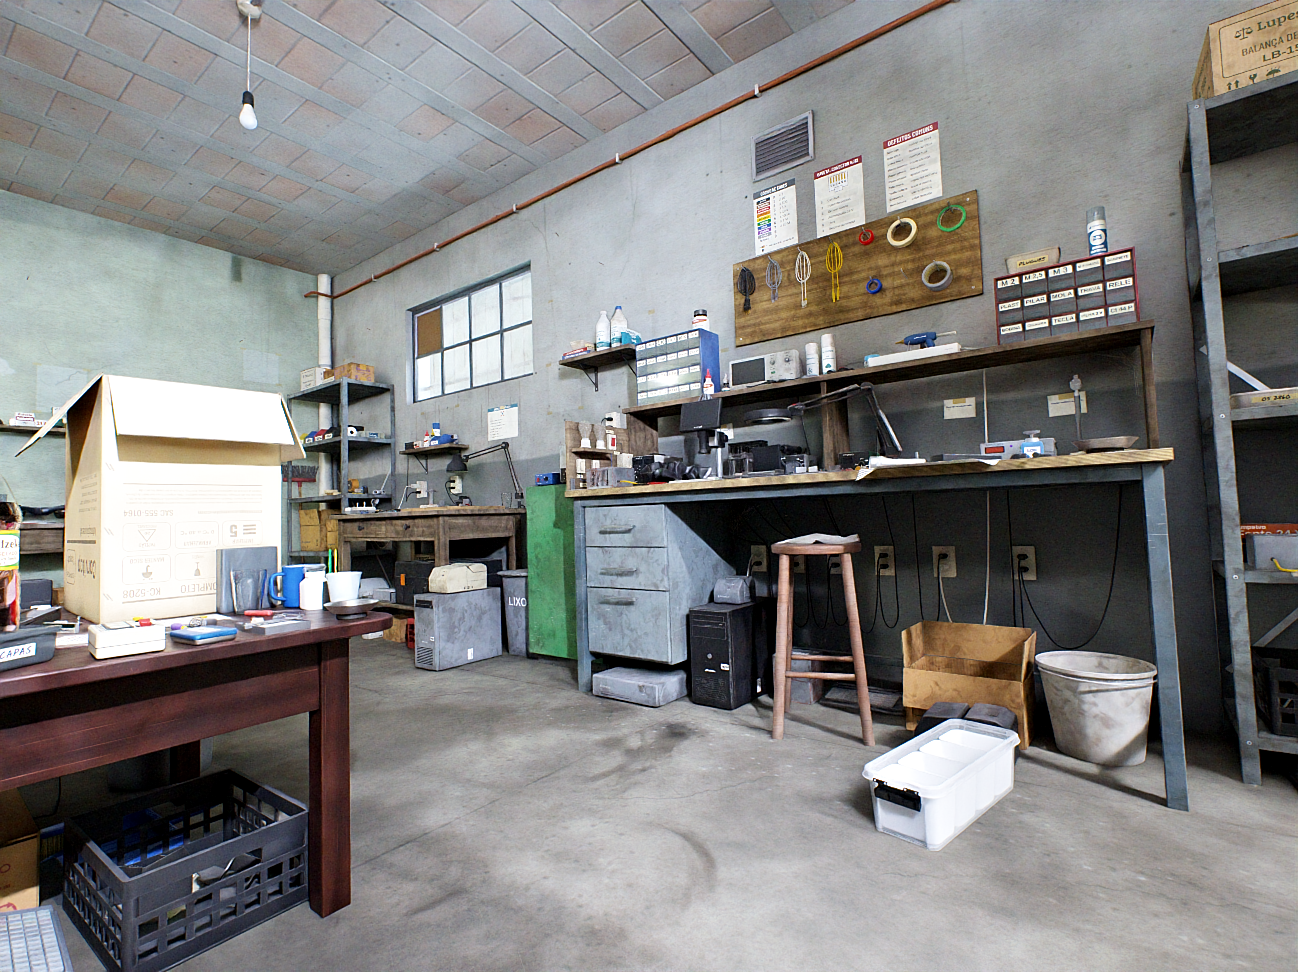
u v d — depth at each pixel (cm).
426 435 433.0
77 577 140.4
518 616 336.8
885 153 258.1
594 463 278.4
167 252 458.5
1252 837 134.2
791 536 280.3
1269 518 187.2
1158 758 176.6
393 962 104.7
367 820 155.3
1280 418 161.4
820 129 276.1
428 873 130.9
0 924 106.8
